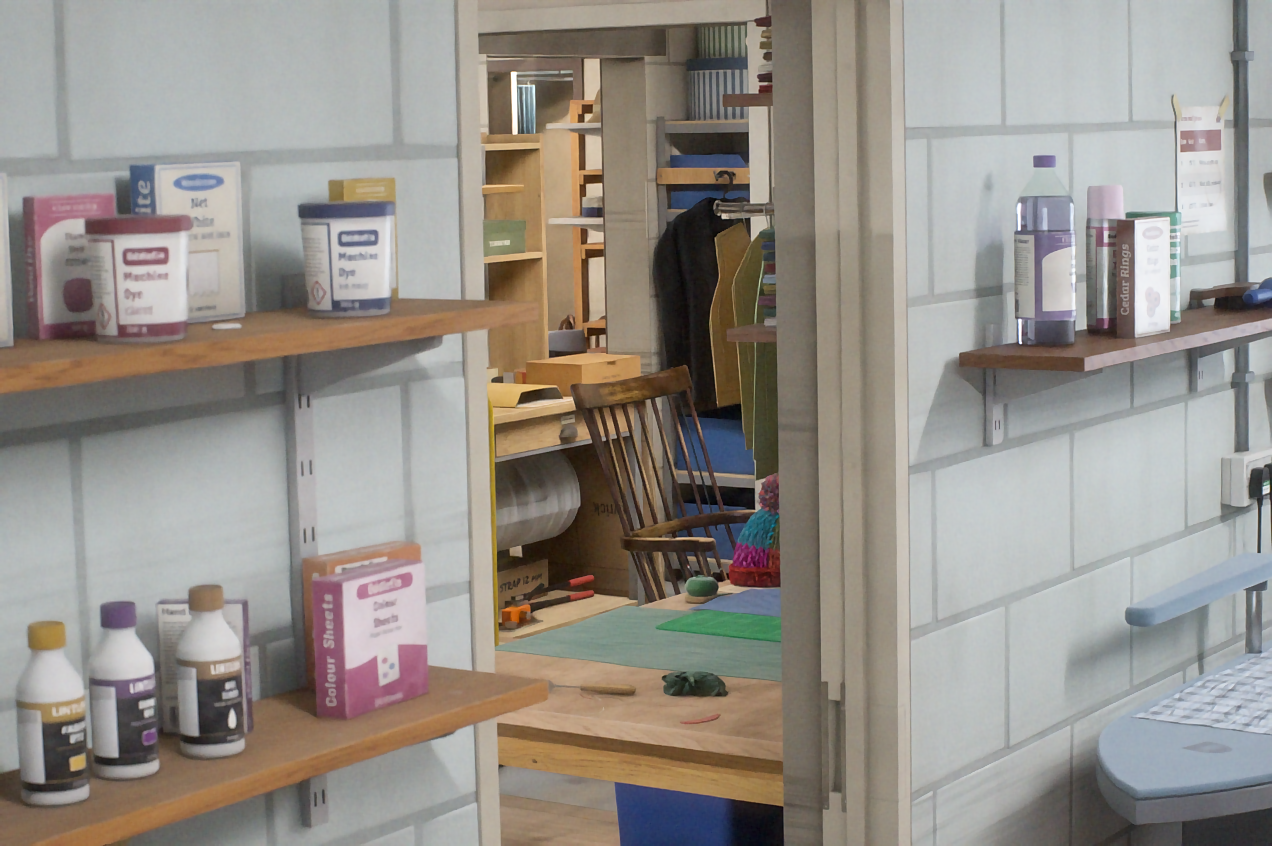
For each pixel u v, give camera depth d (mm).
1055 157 3650
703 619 4859
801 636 3637
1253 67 4516
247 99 2413
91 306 2179
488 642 2759
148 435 2328
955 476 3638
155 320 2085
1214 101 4373
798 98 3547
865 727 3549
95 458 2275
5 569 2192
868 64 3445
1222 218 4413
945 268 3582
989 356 3566
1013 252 3757
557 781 7290
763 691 4260
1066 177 3897
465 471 2714
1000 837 3814
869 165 3461
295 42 2464
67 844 1986
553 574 9465
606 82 10213
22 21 2176
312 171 2494
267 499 2463
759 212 6122
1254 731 3813
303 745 2256
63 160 2227
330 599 2344
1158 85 4170
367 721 2343
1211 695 4057
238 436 2426
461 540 2714
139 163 2303
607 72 10205
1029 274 3643
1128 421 4127
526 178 9189
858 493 3510
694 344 10067
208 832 2413
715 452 10236
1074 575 3987
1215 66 4372
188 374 2367
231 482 2421
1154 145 4167
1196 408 4361
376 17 2561
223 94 2386
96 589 2282
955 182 3596
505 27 6743
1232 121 4449
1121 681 4154
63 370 1962
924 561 3571
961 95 3600
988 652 3750
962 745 3695
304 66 2477
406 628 2420
